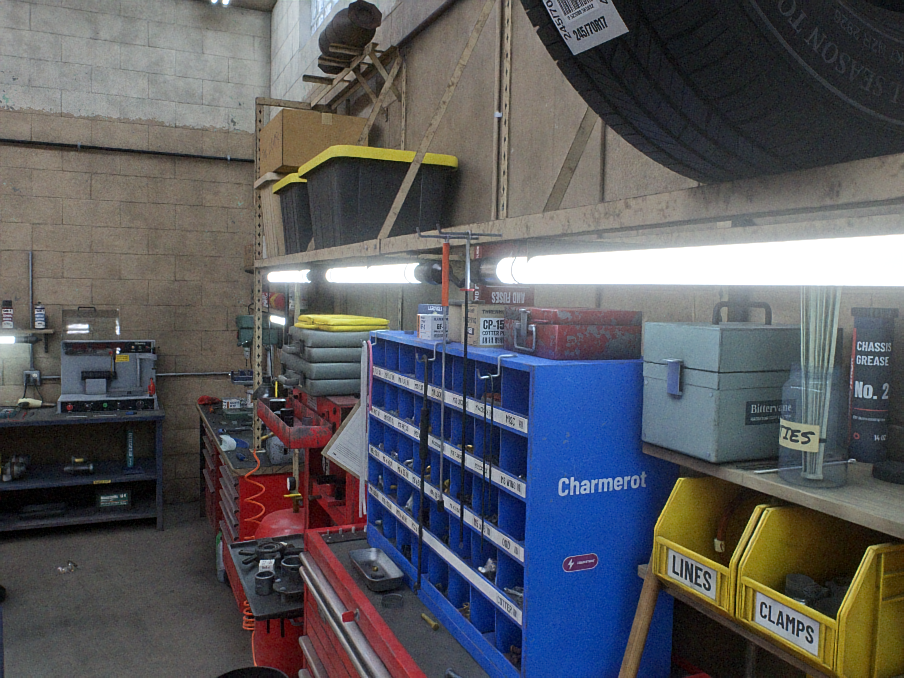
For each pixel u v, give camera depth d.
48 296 5.639
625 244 1.316
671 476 1.291
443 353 1.427
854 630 0.849
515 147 2.233
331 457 1.951
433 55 2.829
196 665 3.522
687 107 0.712
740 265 0.825
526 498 1.187
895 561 0.868
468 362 1.482
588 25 0.706
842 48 0.668
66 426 5.747
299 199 3.039
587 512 1.225
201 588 4.416
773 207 0.779
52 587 4.372
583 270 1.112
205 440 5.221
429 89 2.868
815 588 0.941
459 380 1.477
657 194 0.951
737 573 0.999
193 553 4.985
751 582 0.959
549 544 1.199
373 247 2.025
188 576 4.592
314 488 2.749
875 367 1.096
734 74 0.646
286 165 3.307
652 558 1.184
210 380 6.157
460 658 1.381
